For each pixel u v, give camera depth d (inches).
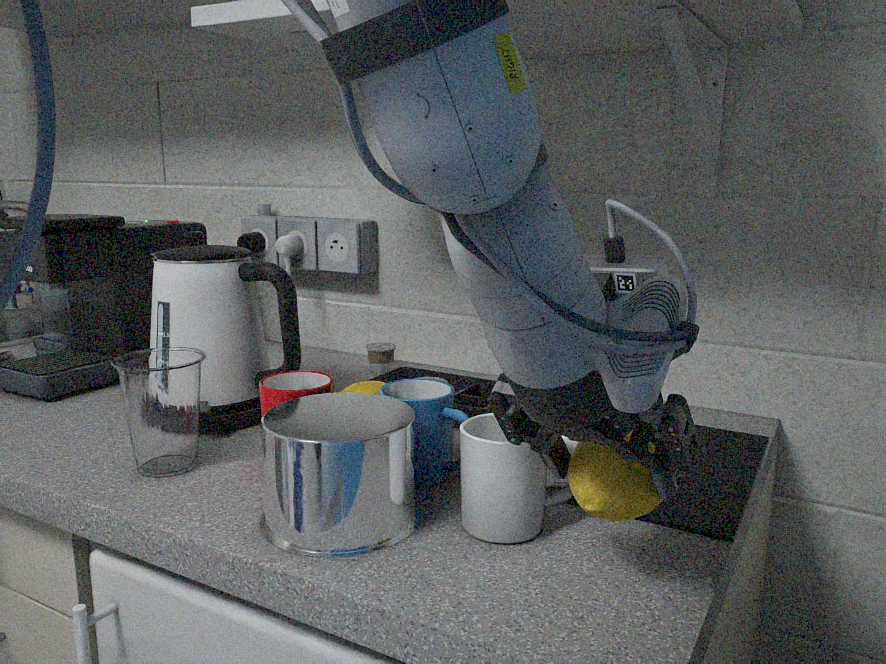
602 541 25.54
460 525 26.62
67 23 55.13
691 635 20.42
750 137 36.77
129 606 28.91
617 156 40.25
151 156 58.53
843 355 36.47
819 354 37.03
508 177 12.48
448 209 12.99
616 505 21.04
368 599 22.01
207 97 54.44
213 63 53.52
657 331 15.97
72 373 41.11
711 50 36.76
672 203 39.22
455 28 11.06
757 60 36.03
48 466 31.76
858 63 34.01
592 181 41.18
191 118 55.63
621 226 40.80
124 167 60.35
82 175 63.18
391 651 21.76
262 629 25.25
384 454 24.56
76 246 40.51
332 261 48.47
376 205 48.69
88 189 63.15
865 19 33.62
